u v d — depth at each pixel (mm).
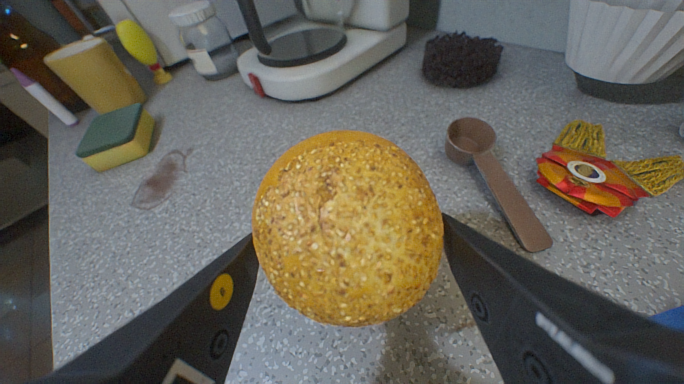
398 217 75
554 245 174
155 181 279
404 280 75
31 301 1245
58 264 223
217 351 73
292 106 345
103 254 224
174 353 59
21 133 2566
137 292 195
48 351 1069
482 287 71
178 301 65
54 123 423
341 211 75
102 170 306
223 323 76
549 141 238
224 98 390
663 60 193
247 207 237
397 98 322
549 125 252
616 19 190
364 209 75
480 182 218
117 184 287
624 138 228
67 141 374
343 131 97
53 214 269
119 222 247
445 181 224
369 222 74
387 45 375
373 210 75
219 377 74
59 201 282
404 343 149
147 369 52
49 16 600
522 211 184
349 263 72
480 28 402
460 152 214
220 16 502
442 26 445
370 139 90
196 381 65
